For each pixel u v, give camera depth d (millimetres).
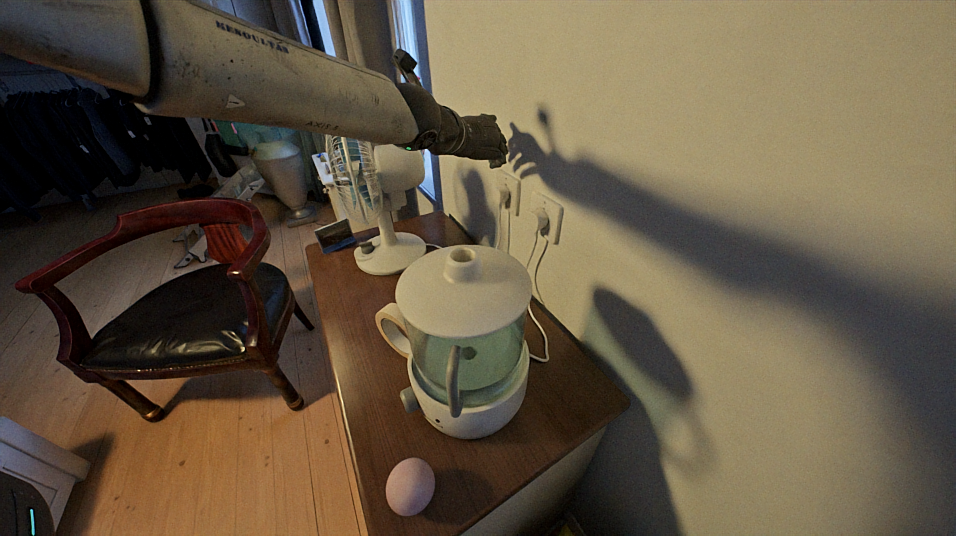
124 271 2082
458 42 676
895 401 260
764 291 320
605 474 707
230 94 202
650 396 509
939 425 243
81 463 1127
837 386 292
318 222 2615
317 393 1402
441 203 1097
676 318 421
